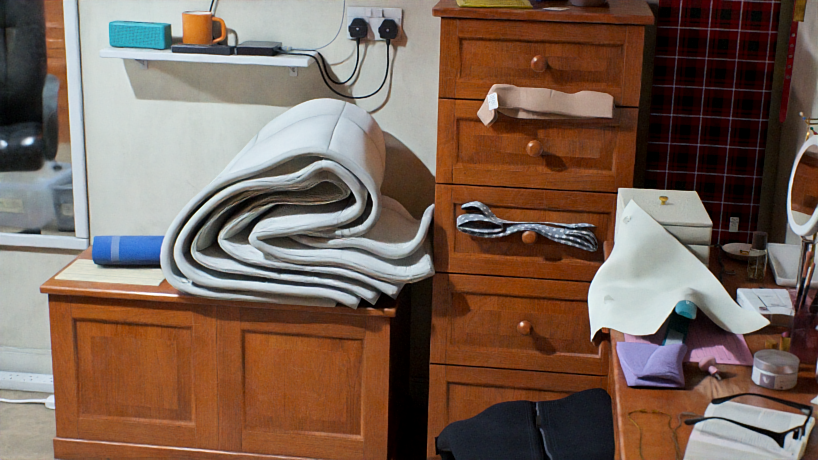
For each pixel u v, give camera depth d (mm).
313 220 2961
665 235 2316
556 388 3060
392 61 3340
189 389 3156
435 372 3088
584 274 2969
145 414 3191
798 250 2566
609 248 2571
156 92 3447
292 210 3011
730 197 3263
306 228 2953
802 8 2879
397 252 2962
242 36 3372
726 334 2100
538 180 2920
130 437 3207
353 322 3041
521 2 2932
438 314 3044
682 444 1704
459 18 2839
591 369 3034
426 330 3542
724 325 2130
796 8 2881
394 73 3348
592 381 3042
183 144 3479
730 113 3203
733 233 3289
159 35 3287
